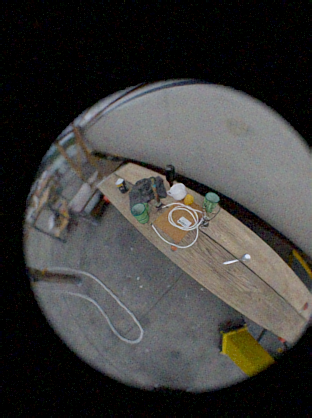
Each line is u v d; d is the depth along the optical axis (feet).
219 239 1.828
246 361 0.971
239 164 1.645
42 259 3.473
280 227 2.350
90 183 3.795
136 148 3.047
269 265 1.593
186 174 3.303
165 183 2.413
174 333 2.703
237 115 0.751
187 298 3.237
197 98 0.732
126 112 1.391
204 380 1.531
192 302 3.176
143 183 2.016
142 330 2.667
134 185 2.324
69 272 3.389
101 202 4.344
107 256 3.806
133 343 2.424
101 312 2.845
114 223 4.423
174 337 2.632
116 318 2.821
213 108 0.825
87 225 4.448
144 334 2.642
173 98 0.843
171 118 1.346
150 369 1.868
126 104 1.102
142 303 3.145
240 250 1.739
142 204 1.728
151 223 1.926
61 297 2.753
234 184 2.298
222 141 1.389
